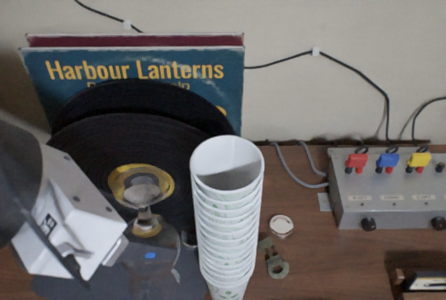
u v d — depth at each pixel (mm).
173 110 656
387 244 785
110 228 355
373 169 818
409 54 843
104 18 773
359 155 782
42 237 254
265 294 723
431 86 904
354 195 779
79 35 632
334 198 818
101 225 347
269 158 915
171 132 595
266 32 800
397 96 922
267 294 723
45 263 328
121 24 783
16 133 318
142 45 646
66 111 654
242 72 644
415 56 846
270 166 901
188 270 745
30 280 737
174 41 642
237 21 782
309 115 959
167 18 775
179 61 628
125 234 402
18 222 306
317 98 922
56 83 654
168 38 638
